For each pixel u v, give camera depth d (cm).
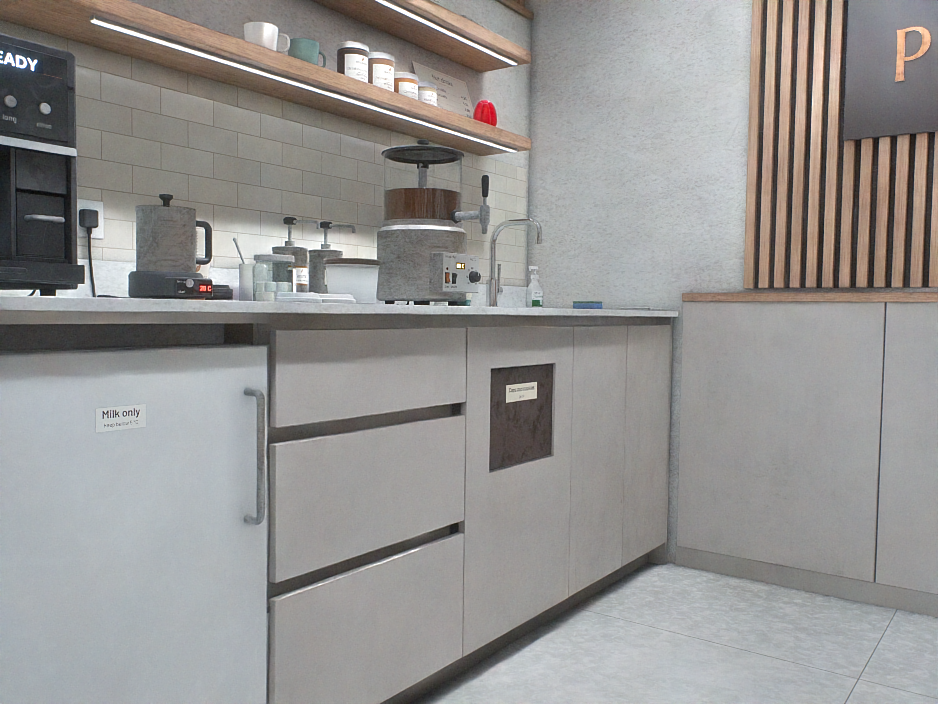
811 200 263.1
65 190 130.1
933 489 246.9
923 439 248.1
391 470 171.3
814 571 268.4
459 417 190.1
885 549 255.2
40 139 125.6
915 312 248.2
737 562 283.1
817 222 262.3
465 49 271.9
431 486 182.6
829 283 260.8
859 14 252.1
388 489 170.7
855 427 259.1
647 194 299.1
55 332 118.7
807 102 264.8
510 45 274.7
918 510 249.5
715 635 231.5
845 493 261.5
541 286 326.8
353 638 163.9
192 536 132.0
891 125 247.9
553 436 226.8
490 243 288.7
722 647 223.2
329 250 219.0
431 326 187.8
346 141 244.2
